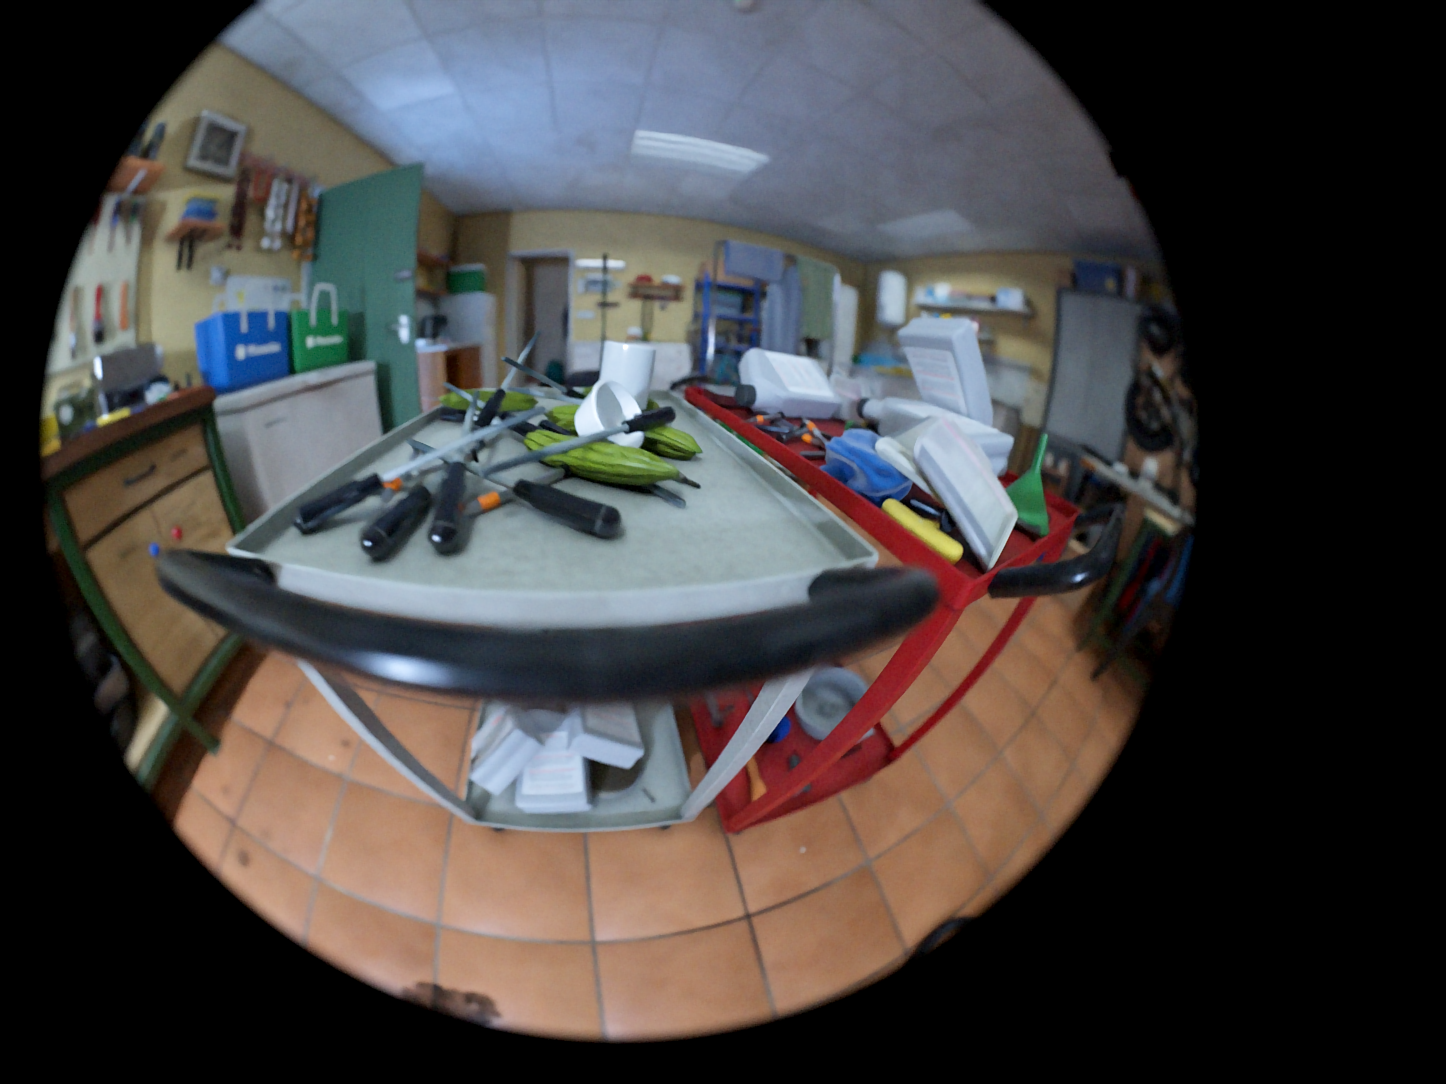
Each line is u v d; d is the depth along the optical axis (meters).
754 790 0.438
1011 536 0.192
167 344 0.475
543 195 3.139
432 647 0.062
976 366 0.308
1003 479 0.331
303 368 1.079
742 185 2.614
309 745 0.435
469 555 0.201
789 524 0.249
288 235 1.056
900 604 0.073
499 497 0.262
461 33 0.669
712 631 0.072
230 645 0.462
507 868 0.326
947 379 0.358
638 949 0.165
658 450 0.387
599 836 0.427
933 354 0.363
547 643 0.067
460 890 0.247
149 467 0.281
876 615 0.072
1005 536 0.161
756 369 0.590
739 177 2.494
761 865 0.324
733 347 3.995
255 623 0.052
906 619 0.071
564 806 0.387
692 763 0.607
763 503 0.284
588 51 0.966
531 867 0.338
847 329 3.996
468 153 1.986
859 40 0.489
